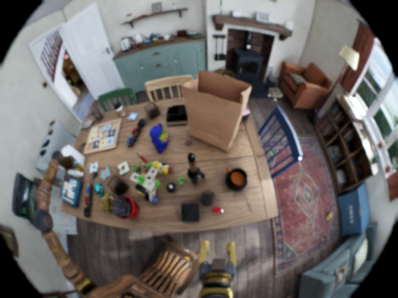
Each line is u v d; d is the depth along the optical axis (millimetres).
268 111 1888
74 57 1344
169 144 800
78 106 2414
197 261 931
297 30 1299
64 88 2021
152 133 691
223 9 1082
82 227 1145
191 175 546
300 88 1479
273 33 1305
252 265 946
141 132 857
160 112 933
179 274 708
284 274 802
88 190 628
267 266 908
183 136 821
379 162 454
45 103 941
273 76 2069
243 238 1113
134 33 1494
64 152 600
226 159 734
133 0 942
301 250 905
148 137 833
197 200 638
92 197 647
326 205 1100
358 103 847
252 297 718
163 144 754
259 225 1160
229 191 653
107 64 1758
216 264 225
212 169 712
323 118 1441
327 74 1296
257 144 768
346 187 1020
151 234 1177
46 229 177
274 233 1086
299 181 1326
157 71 1850
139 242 1127
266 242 1055
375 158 468
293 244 972
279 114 747
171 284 533
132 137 796
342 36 526
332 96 1347
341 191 1042
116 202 529
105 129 888
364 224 445
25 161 614
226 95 625
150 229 571
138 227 575
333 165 1283
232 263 251
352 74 703
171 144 799
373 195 491
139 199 648
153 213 612
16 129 447
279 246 999
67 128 1493
